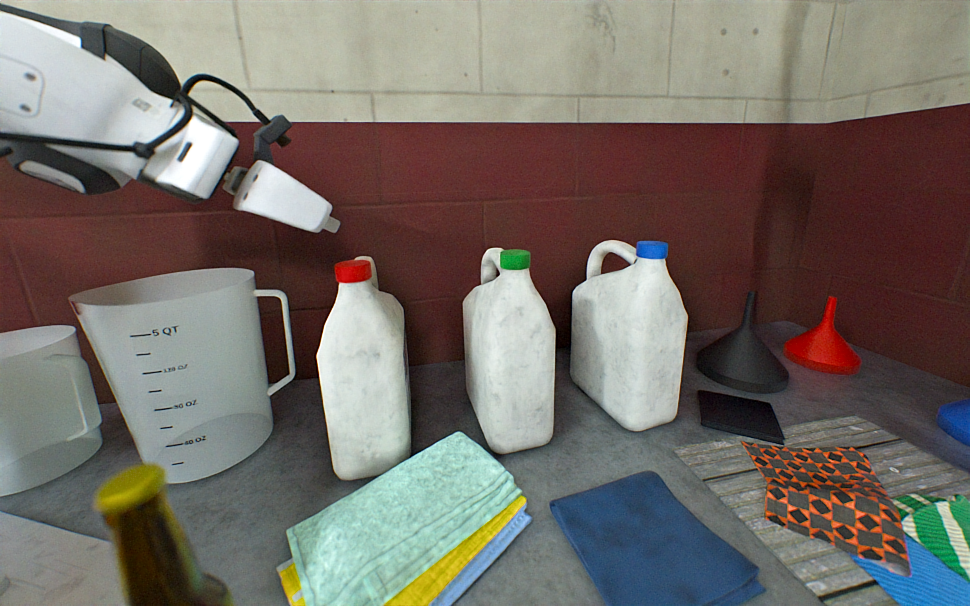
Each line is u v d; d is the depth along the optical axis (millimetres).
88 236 619
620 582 346
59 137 301
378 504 412
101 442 570
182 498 463
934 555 361
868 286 802
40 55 279
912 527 383
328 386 443
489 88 693
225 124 370
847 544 376
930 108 688
